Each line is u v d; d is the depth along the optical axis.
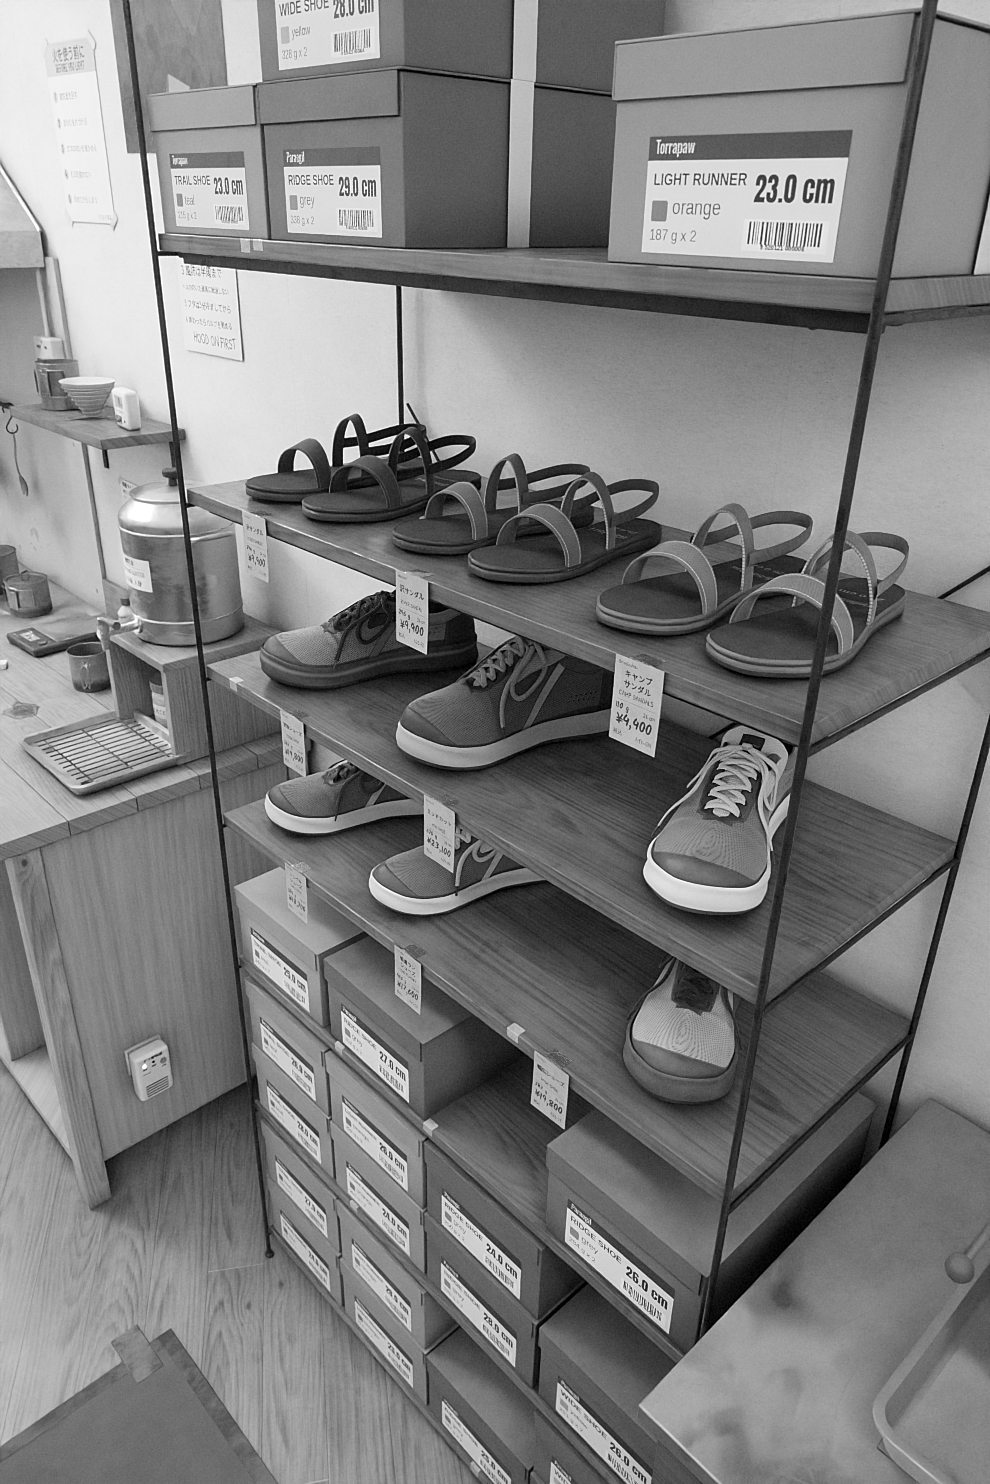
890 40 0.578
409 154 0.883
